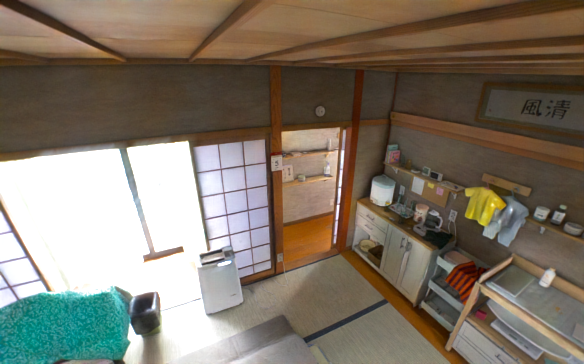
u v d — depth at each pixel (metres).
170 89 1.841
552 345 1.616
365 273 3.105
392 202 3.125
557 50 0.880
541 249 1.814
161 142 1.942
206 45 0.967
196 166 2.194
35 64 1.412
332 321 2.466
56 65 1.482
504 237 1.999
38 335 1.691
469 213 2.199
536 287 1.723
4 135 1.486
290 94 2.298
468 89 2.106
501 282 1.764
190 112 1.970
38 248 2.364
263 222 2.758
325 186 4.163
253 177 2.494
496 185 2.018
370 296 2.764
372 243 3.445
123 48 1.146
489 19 0.467
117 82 1.669
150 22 0.644
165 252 3.330
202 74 1.902
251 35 0.886
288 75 2.219
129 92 1.725
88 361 1.997
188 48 1.224
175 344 2.189
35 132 1.556
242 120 2.191
